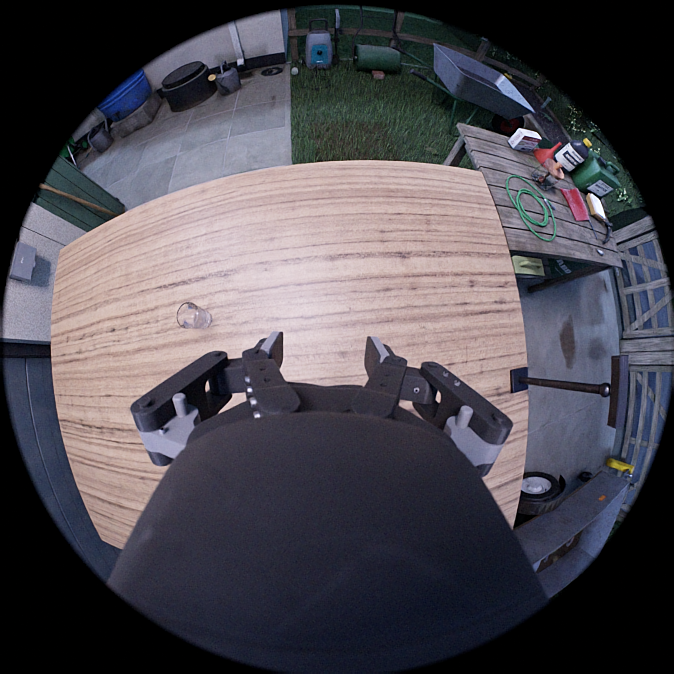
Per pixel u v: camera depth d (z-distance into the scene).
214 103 1.374
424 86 1.468
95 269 0.488
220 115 1.367
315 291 0.512
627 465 1.063
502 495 0.508
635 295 1.151
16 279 0.381
